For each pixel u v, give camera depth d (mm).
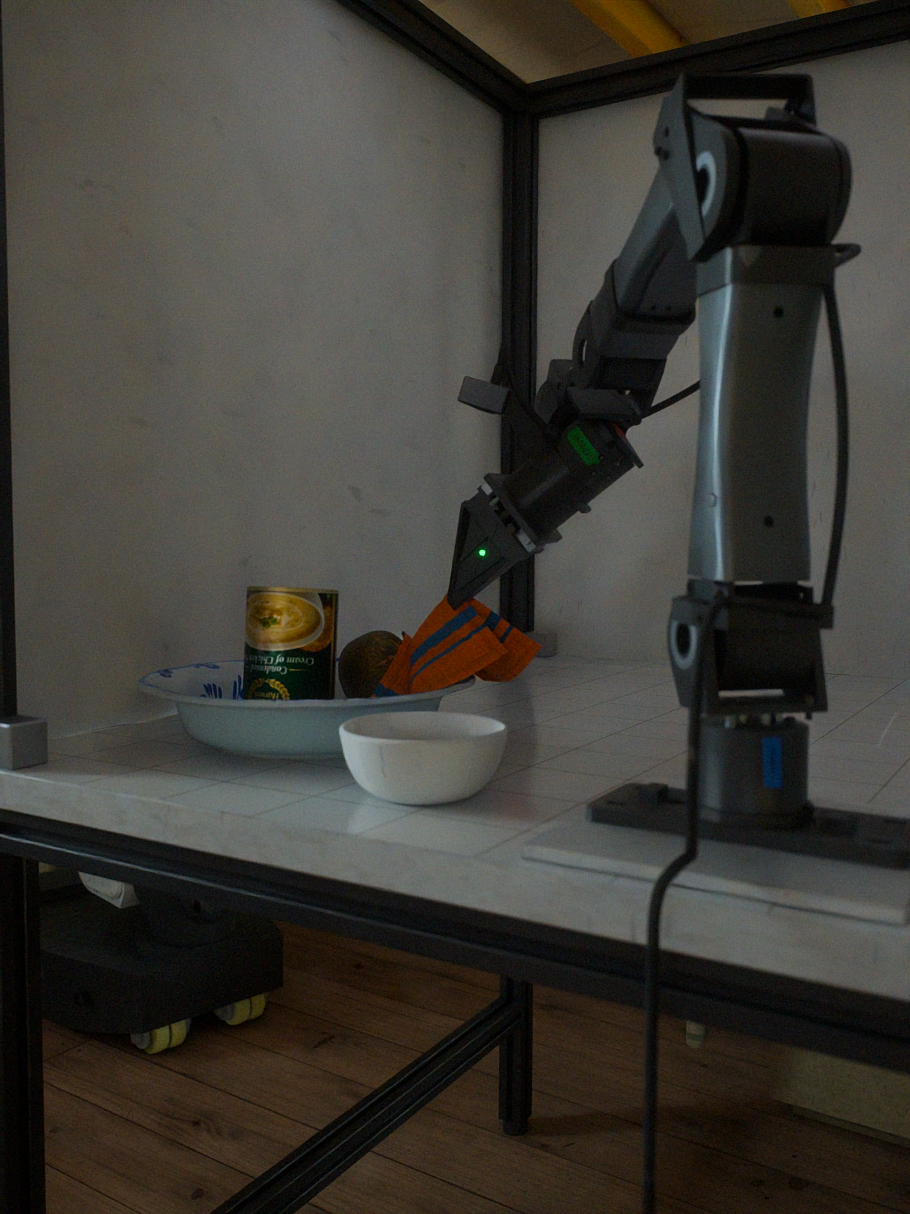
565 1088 1846
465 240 1555
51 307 959
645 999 537
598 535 1625
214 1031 2050
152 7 1042
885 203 1394
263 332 1198
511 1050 1702
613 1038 2030
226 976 2009
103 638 1029
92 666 1019
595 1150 1661
